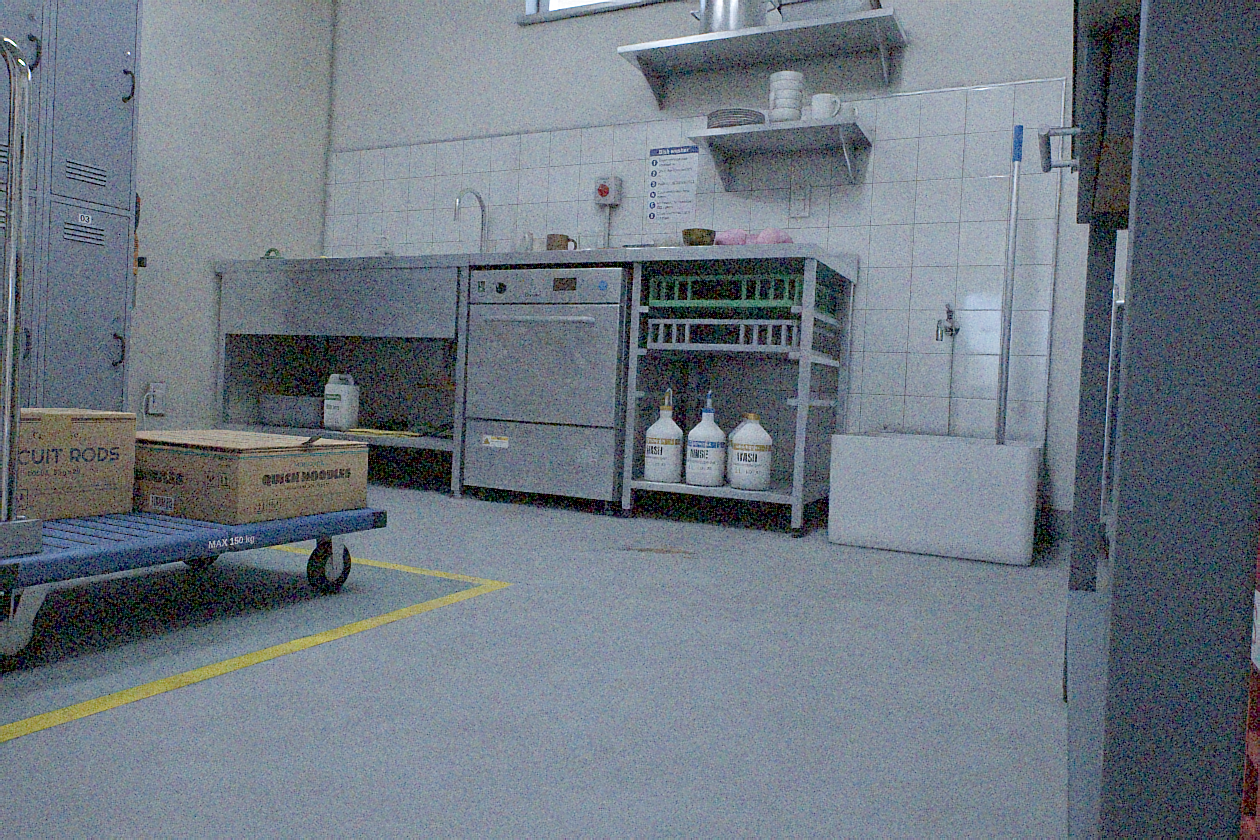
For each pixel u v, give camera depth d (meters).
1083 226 2.901
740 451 2.817
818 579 2.090
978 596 1.987
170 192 3.604
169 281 3.620
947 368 3.077
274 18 4.019
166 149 3.578
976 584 2.122
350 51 4.293
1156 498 0.259
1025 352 2.969
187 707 1.104
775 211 3.350
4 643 1.186
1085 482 1.266
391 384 4.163
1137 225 0.262
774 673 1.356
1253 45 0.249
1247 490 0.250
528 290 3.082
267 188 4.033
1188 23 0.256
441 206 4.038
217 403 3.798
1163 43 0.259
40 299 2.731
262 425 3.792
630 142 3.619
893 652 1.503
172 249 3.625
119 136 2.928
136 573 1.812
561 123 3.772
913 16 3.139
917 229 3.123
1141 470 0.261
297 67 4.150
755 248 2.724
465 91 3.992
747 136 3.158
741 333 2.813
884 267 3.172
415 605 1.661
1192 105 0.256
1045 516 2.944
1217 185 0.253
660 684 1.278
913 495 2.518
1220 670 0.252
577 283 2.997
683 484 2.905
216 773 0.926
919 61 3.130
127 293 2.981
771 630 1.607
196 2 3.664
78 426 1.487
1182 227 0.257
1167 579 0.258
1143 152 0.261
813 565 2.266
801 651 1.482
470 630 1.512
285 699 1.147
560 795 0.914
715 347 2.849
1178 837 0.256
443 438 3.468
